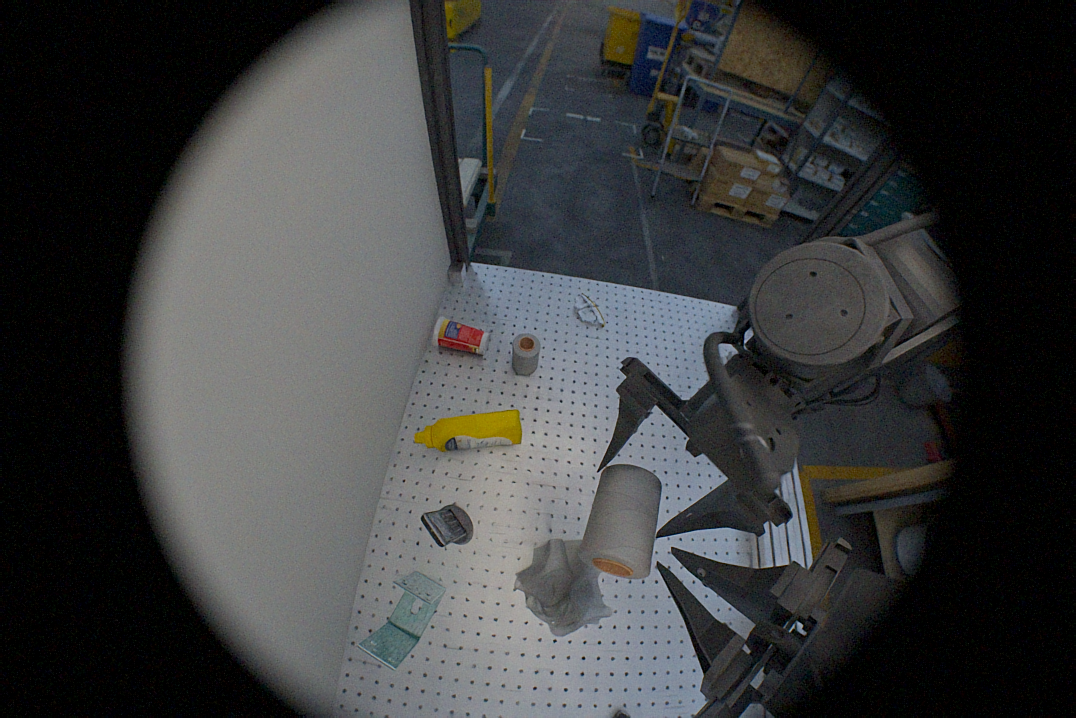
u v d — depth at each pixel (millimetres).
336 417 365
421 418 601
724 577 174
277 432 264
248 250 205
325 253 301
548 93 3612
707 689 132
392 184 409
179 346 160
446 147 502
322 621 340
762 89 2233
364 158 329
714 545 531
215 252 176
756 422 132
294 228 249
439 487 535
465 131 2815
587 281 815
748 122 4249
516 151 2682
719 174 2268
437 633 425
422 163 489
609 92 3925
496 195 2294
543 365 678
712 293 2031
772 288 137
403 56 343
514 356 612
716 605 480
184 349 164
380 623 420
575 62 4668
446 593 455
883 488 1085
